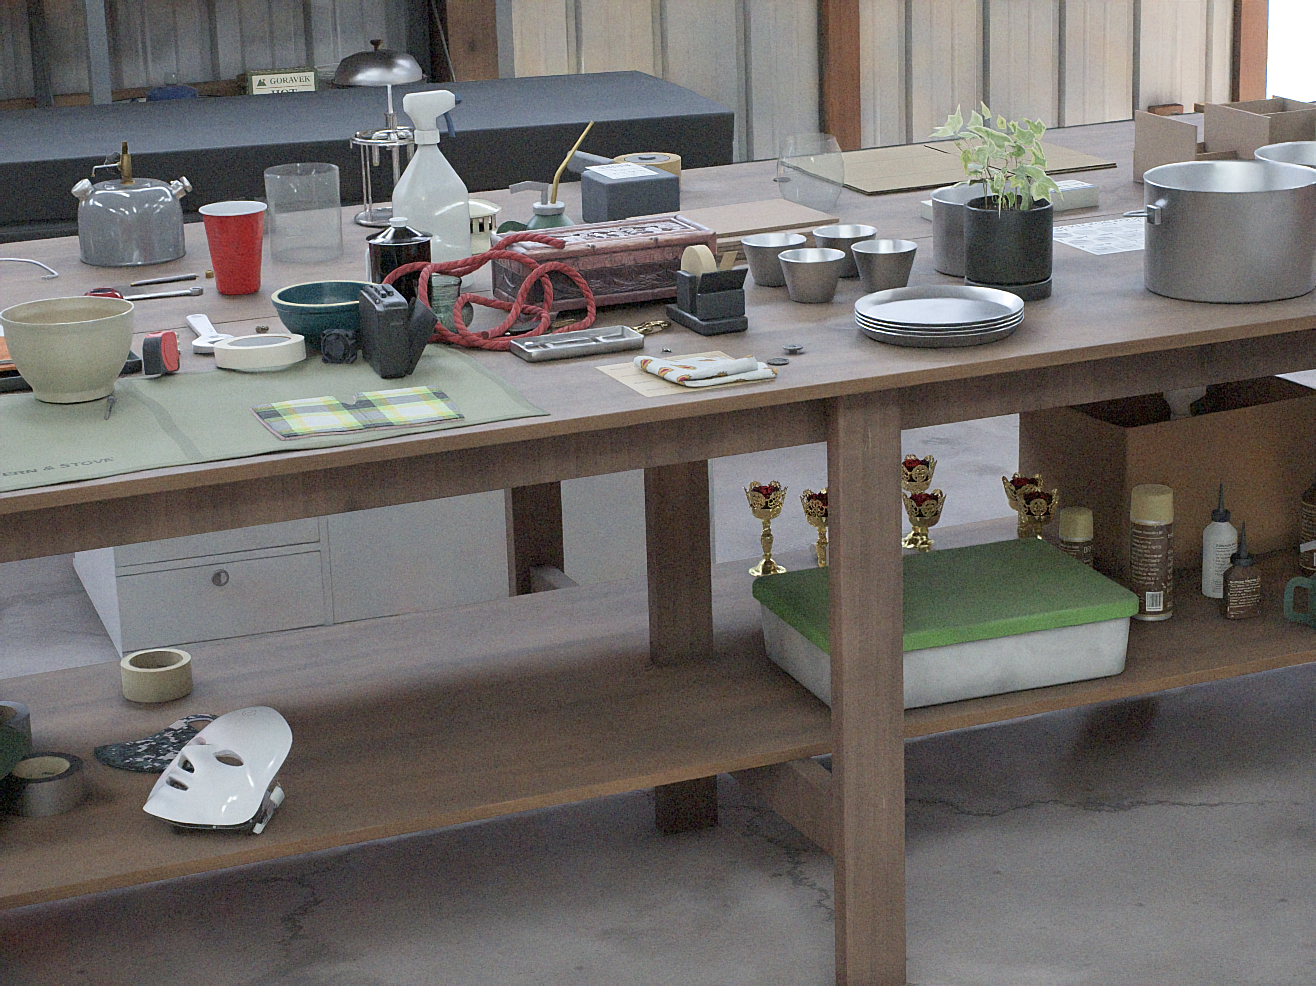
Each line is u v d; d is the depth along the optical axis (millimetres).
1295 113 4751
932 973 4060
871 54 7805
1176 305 4001
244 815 3890
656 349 3859
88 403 3679
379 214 4742
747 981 4054
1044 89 8032
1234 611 4580
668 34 7570
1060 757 4792
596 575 5622
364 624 4693
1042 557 4523
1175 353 3988
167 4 6977
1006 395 3902
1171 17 8129
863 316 3871
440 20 7106
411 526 5479
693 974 4080
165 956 4188
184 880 4437
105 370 3665
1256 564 4838
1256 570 4574
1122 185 4807
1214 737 4854
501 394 3658
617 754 4131
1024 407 3917
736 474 6390
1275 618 4585
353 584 5472
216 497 3515
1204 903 4247
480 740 4199
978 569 4477
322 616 5469
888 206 4705
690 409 3605
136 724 4302
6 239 5178
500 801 3983
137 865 3818
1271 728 4884
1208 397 5139
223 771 3900
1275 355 4052
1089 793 4646
